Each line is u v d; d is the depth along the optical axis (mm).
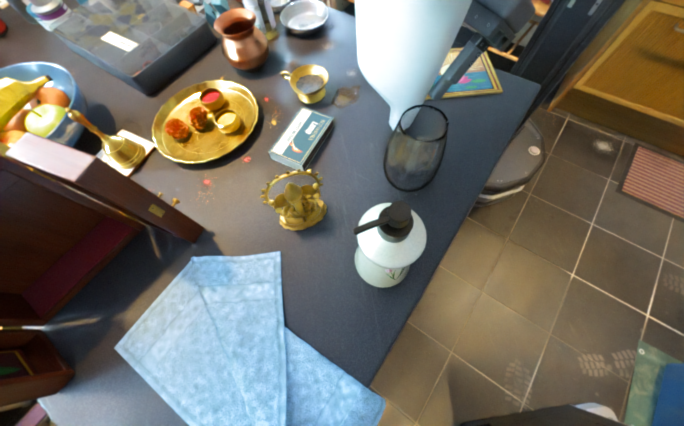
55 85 499
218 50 576
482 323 1149
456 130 452
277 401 294
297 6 595
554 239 1277
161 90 535
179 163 458
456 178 415
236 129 471
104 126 504
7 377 298
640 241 1249
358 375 316
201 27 541
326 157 445
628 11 1166
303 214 353
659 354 1064
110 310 364
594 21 758
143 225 407
